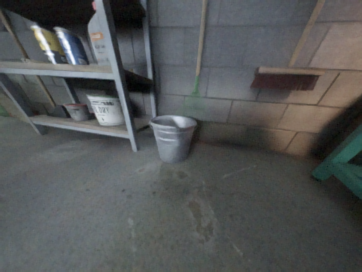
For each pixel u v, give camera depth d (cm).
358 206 37.6
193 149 70.0
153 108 76.9
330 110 59.5
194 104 66.7
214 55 57.7
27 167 43.0
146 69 68.2
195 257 22.3
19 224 25.3
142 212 30.0
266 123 69.8
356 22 43.4
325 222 31.4
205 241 25.0
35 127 69.4
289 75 50.1
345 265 23.0
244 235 26.7
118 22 59.0
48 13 55.8
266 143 76.7
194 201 34.5
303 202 37.4
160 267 20.6
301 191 42.3
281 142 74.1
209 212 31.5
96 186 37.0
